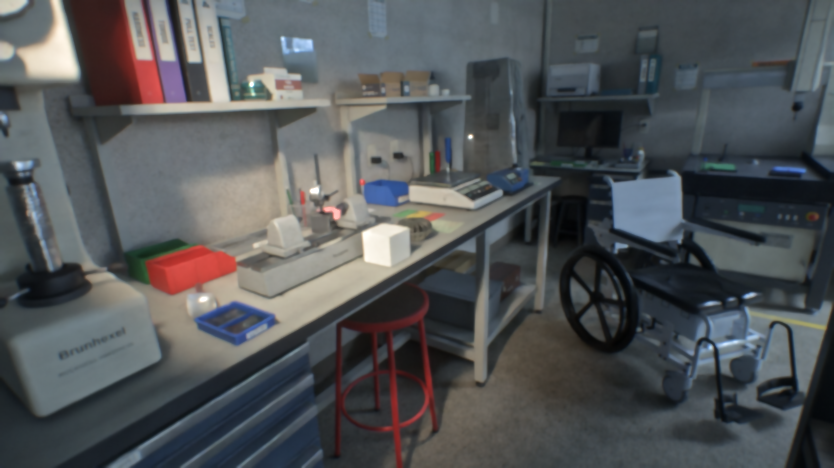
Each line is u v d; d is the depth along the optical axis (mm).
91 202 1206
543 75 4039
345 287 1099
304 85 1766
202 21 1091
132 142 1270
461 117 2903
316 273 1159
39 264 699
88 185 1195
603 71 3760
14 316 666
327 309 986
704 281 1949
